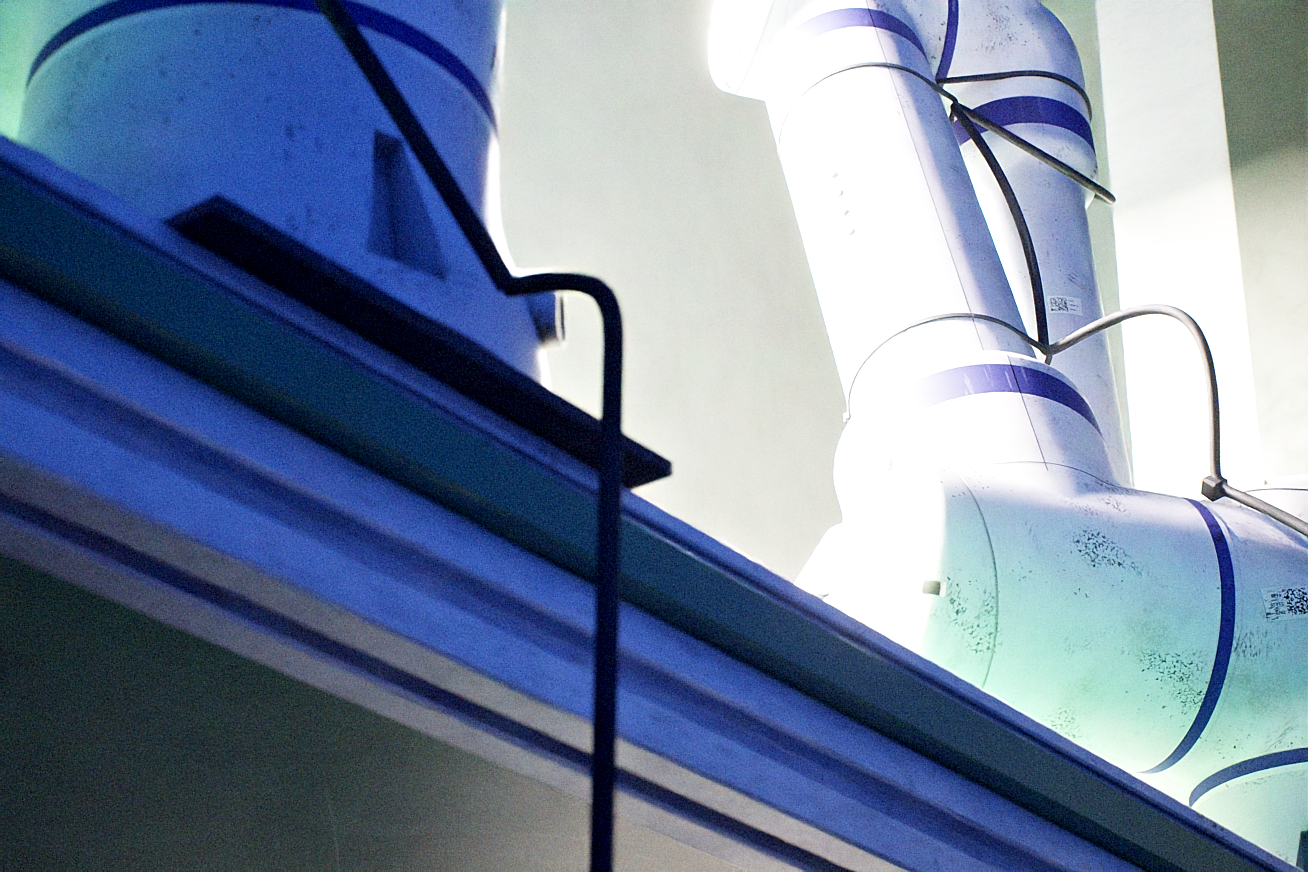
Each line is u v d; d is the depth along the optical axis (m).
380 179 0.793
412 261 0.776
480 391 0.777
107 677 0.872
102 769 0.952
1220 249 2.478
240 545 0.679
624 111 3.404
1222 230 2.485
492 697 0.759
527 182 3.181
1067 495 1.378
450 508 0.753
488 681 0.748
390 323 0.741
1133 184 2.576
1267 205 2.452
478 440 0.756
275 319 0.724
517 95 3.218
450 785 0.963
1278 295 2.405
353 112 0.785
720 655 0.842
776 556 3.388
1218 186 2.507
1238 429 2.387
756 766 0.840
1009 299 1.570
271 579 0.687
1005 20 1.855
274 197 0.743
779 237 3.632
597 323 3.214
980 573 1.328
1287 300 2.397
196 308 0.677
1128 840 1.013
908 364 1.503
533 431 0.799
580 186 3.272
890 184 1.627
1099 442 1.453
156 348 0.671
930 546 1.331
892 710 0.898
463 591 0.763
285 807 0.987
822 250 1.638
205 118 0.767
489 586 0.759
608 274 3.265
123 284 0.658
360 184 0.761
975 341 1.506
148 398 0.667
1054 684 1.348
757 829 0.882
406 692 0.760
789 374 3.547
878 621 1.381
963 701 0.971
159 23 0.795
